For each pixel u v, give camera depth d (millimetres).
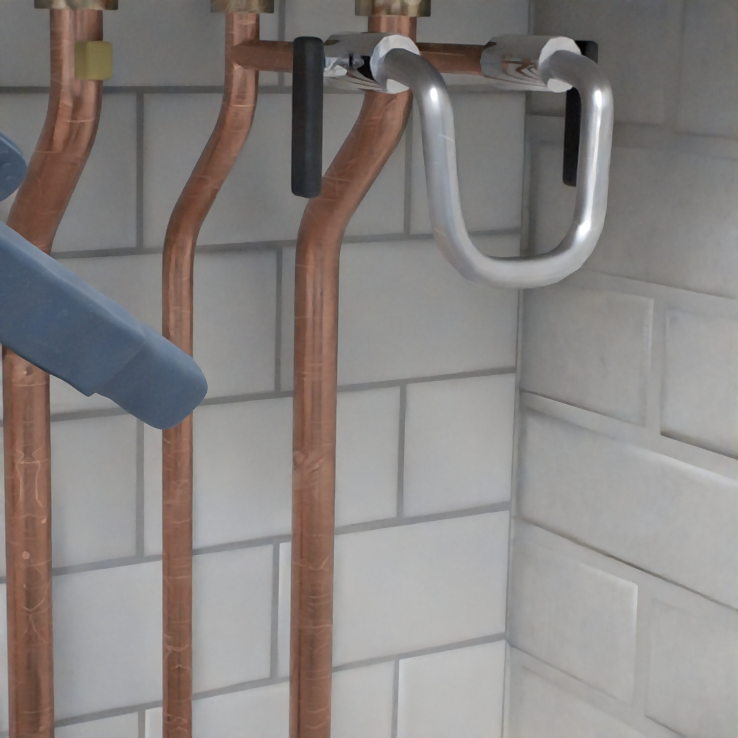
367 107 788
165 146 842
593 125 657
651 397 889
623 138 892
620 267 898
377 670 959
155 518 873
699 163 842
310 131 646
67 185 738
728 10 814
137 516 870
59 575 854
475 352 956
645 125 877
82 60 691
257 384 890
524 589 994
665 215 865
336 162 816
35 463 792
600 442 924
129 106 829
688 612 877
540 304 961
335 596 936
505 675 1016
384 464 938
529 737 1002
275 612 921
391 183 911
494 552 987
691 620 873
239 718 919
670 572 882
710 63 827
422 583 965
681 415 866
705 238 842
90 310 356
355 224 904
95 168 825
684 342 860
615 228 899
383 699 964
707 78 830
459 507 968
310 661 888
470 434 963
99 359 370
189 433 834
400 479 947
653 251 875
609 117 658
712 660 861
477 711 999
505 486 982
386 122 787
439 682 982
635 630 915
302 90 645
